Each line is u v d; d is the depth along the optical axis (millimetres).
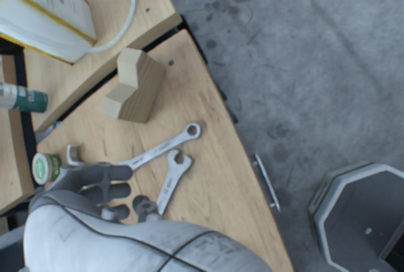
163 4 362
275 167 1068
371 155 889
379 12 888
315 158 997
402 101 843
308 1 1017
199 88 329
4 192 473
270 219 284
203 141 323
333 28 969
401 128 841
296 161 1032
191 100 333
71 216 58
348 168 850
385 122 869
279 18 1078
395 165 844
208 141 321
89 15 415
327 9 980
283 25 1070
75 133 426
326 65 986
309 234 981
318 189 982
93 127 405
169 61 349
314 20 1007
